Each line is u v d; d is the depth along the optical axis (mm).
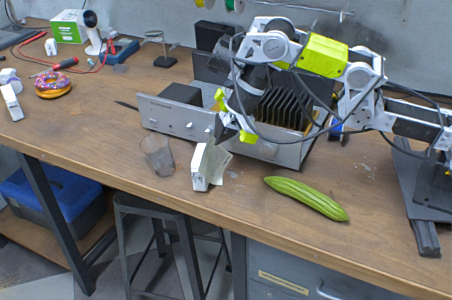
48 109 1133
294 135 831
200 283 1339
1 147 1803
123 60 1347
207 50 1282
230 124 778
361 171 894
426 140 722
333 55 668
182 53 1393
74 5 1575
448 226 765
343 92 738
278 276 911
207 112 902
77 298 1655
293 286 904
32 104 1157
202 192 856
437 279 676
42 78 1183
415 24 1053
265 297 990
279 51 672
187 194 853
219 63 729
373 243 740
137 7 1440
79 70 1307
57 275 1744
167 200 864
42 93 1157
